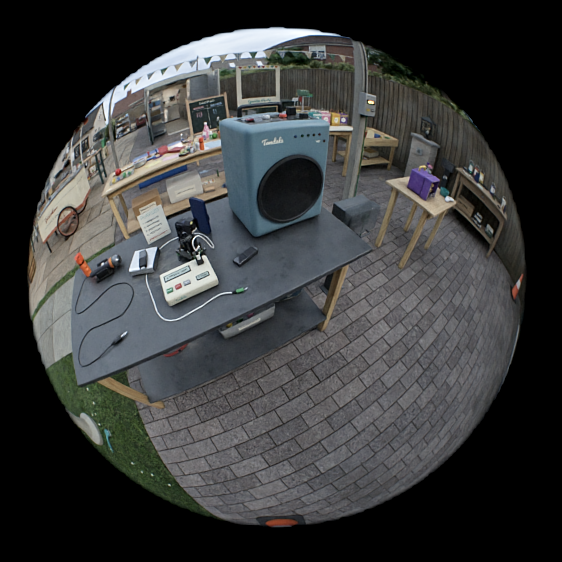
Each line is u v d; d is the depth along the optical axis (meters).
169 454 0.810
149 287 0.670
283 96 4.551
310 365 1.216
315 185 0.737
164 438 0.879
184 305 0.629
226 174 0.761
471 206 1.994
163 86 4.801
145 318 0.596
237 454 0.873
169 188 1.817
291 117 0.579
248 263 0.731
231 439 0.932
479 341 1.165
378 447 0.847
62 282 1.590
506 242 1.564
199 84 4.481
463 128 1.360
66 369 0.980
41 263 1.865
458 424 0.756
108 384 0.589
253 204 0.677
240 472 0.794
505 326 1.162
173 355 1.038
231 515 0.500
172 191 1.856
